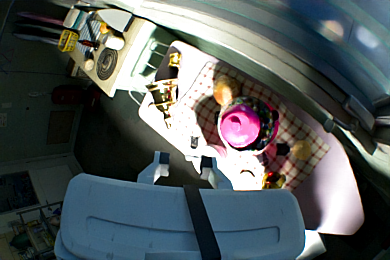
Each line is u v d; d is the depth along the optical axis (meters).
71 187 0.122
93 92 2.274
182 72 0.725
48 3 1.118
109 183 0.134
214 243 0.097
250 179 0.614
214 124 0.676
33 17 0.835
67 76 1.992
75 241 0.088
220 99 0.608
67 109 2.335
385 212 0.779
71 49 1.196
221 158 0.554
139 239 0.106
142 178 0.153
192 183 1.748
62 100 1.947
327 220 0.478
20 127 1.671
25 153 1.899
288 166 0.559
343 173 0.456
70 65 1.815
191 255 0.089
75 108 2.463
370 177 0.752
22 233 0.973
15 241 0.804
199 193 0.138
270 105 0.580
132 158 2.094
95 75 0.996
